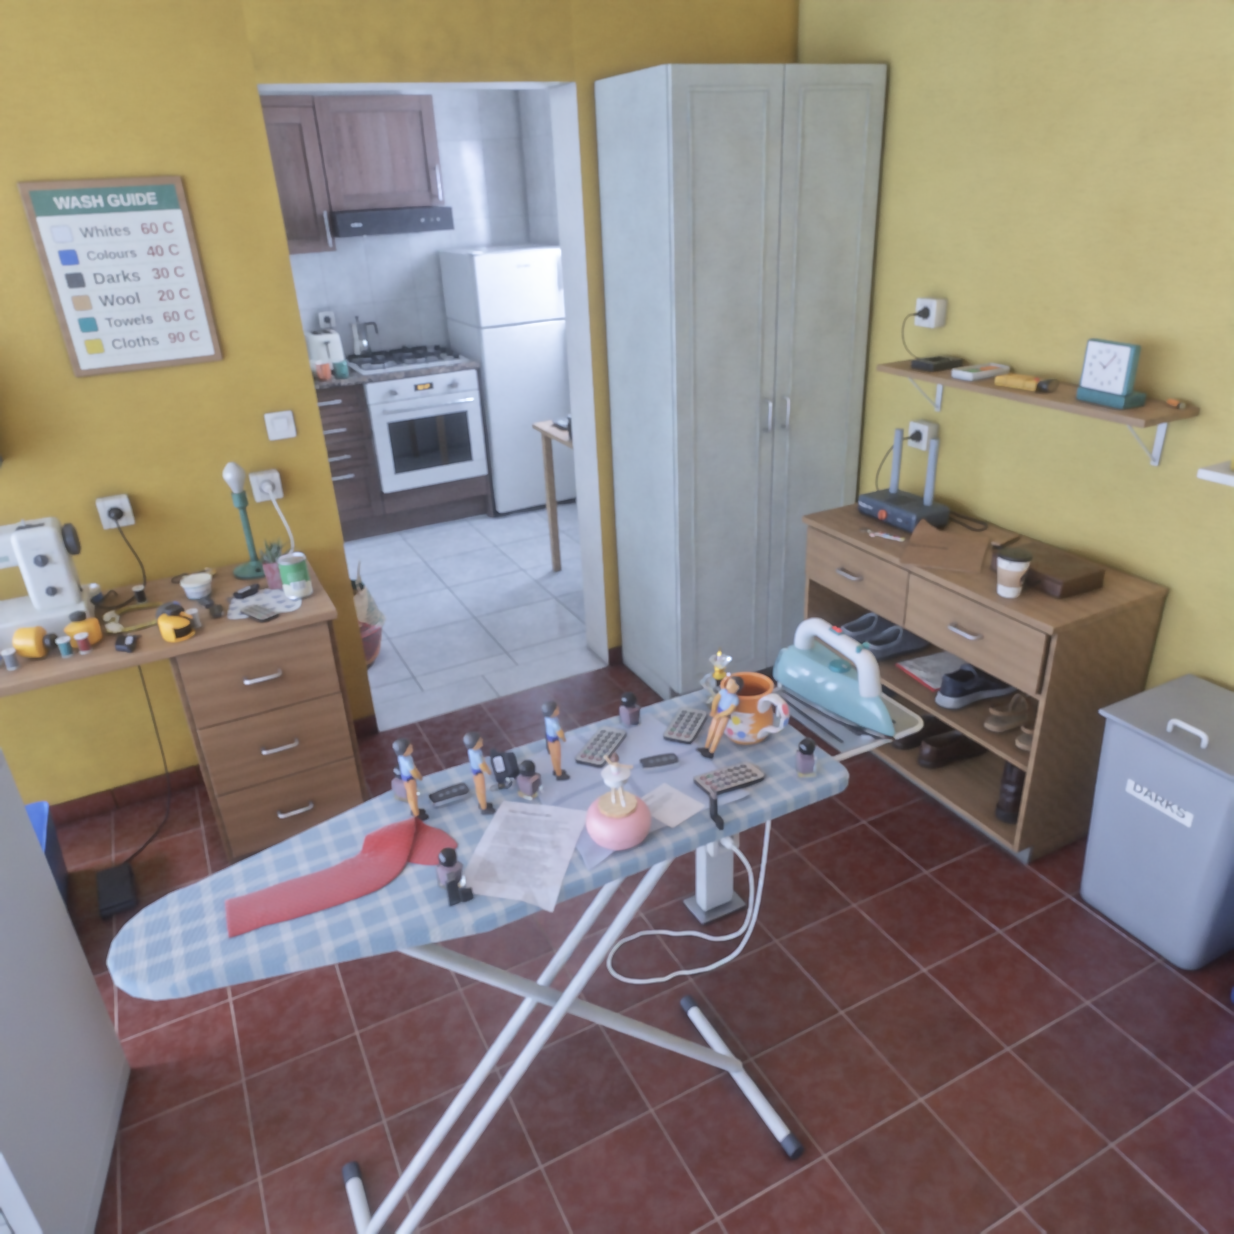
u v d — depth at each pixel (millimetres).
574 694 3511
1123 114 2190
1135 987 2165
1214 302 2107
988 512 2841
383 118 4589
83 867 2736
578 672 3666
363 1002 2232
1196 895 2109
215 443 2726
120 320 2490
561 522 5271
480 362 5031
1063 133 2335
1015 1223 1702
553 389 5214
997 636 2362
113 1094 1970
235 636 2390
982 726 2614
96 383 2531
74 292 2420
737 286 2799
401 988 2265
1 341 2399
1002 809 2596
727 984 2228
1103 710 2199
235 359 2667
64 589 2382
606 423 3296
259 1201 1805
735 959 2300
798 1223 1719
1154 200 2173
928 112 2688
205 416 2686
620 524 3423
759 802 1453
